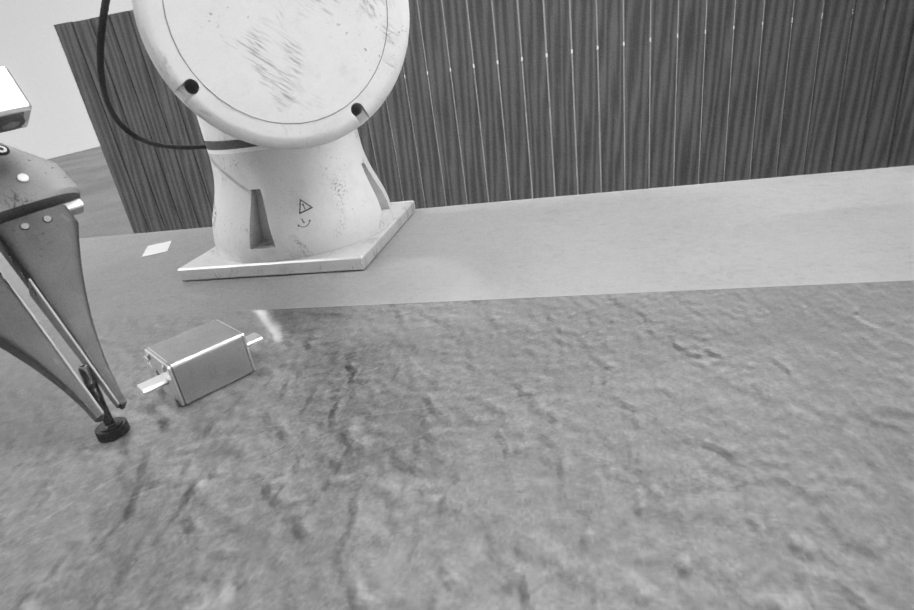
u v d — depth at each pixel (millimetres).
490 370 337
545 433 276
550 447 266
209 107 329
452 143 3744
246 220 553
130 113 4042
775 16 3138
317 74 342
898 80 3169
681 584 193
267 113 340
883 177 573
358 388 340
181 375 343
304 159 543
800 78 3246
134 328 481
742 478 232
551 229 572
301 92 342
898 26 3063
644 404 286
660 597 189
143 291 577
